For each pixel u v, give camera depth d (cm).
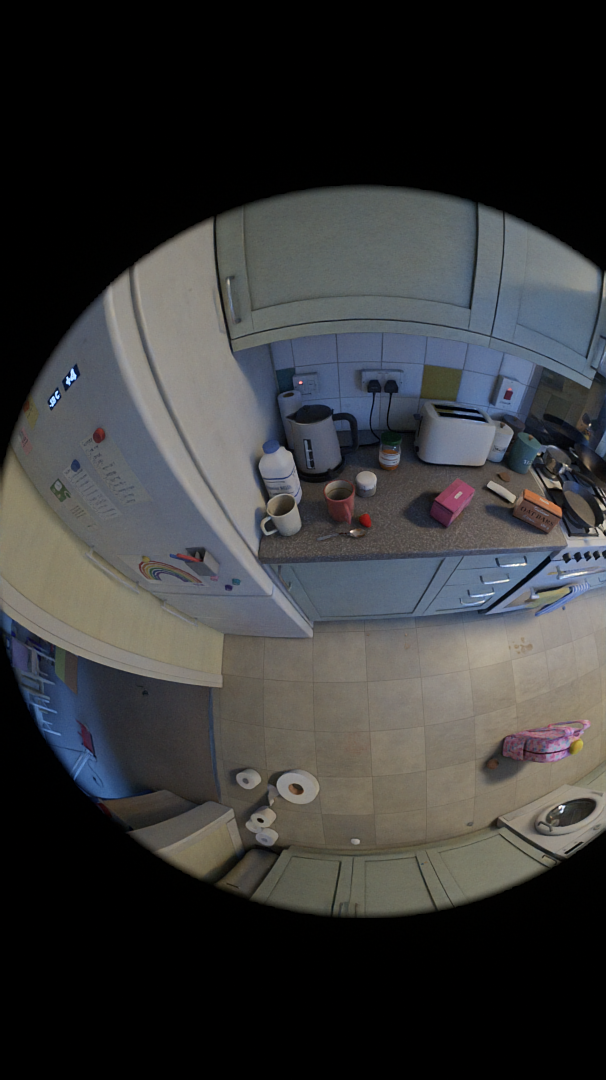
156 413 22.7
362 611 122.2
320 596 101.7
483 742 105.3
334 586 92.9
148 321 12.1
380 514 72.9
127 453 24.5
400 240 17.4
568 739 66.2
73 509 29.7
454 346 62.4
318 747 108.0
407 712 119.3
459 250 17.5
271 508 65.1
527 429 91.1
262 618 100.9
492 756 99.1
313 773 98.7
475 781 91.0
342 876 33.9
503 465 86.7
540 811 54.2
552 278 15.0
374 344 63.8
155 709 106.0
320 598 103.8
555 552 75.8
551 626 139.9
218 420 41.3
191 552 51.0
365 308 34.0
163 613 85.9
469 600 119.0
